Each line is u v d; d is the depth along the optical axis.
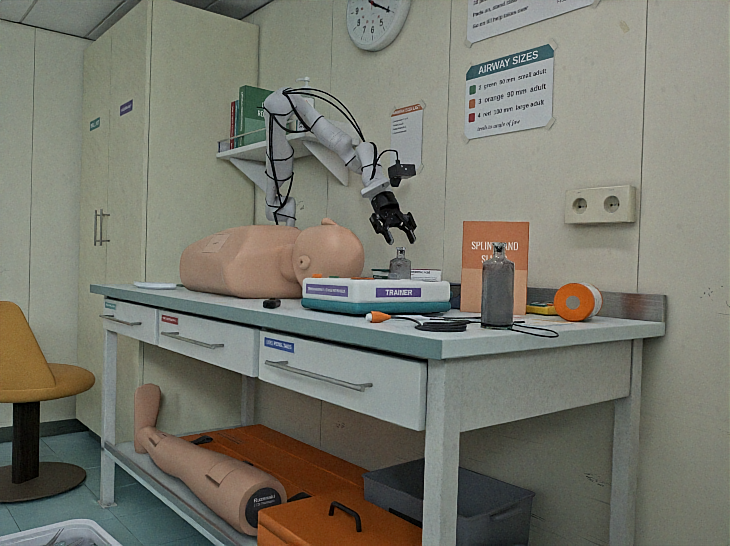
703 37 1.321
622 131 1.461
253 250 1.731
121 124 2.700
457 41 1.867
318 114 1.989
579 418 1.540
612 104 1.481
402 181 2.048
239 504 1.574
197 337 1.665
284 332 1.454
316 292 1.373
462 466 1.833
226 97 2.697
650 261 1.406
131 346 2.569
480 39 1.794
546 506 1.609
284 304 1.572
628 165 1.449
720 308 1.290
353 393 1.144
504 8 1.728
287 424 2.572
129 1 2.752
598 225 1.506
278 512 1.493
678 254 1.358
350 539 1.359
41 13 2.917
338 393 1.179
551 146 1.610
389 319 1.242
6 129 3.031
